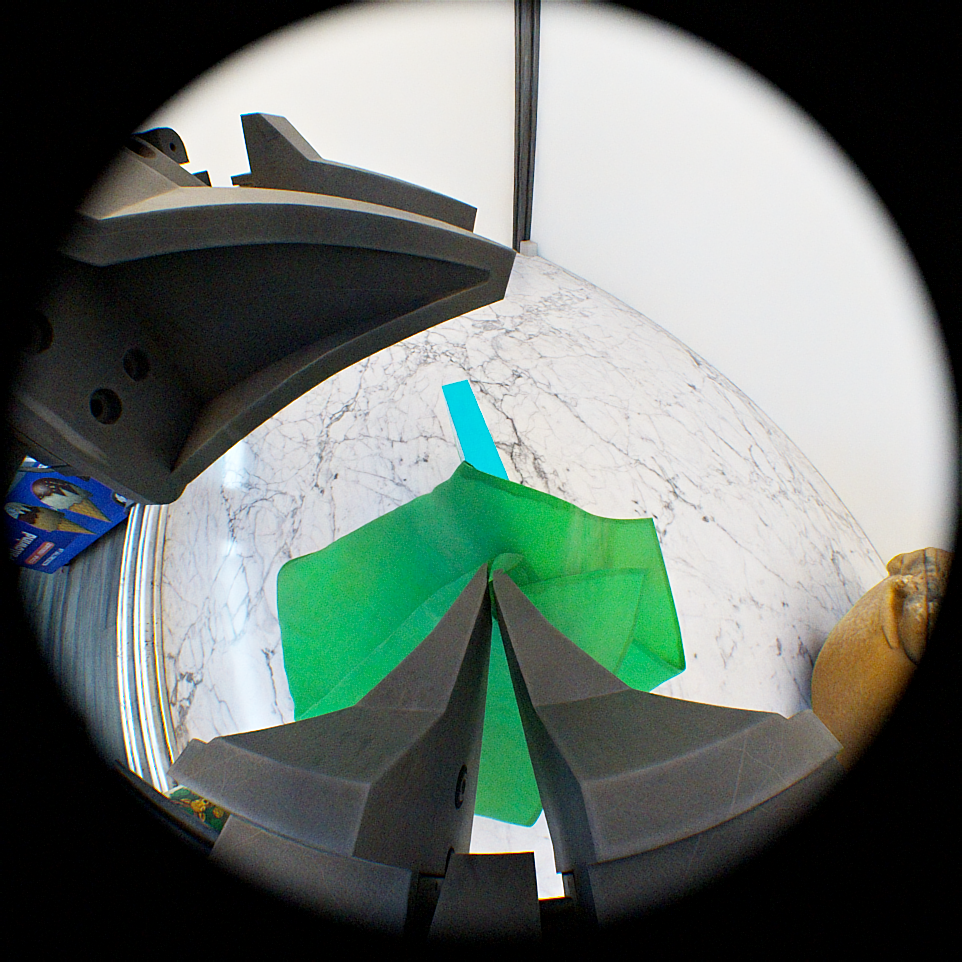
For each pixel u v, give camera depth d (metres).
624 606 0.124
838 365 0.143
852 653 0.068
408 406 0.263
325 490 0.218
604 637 0.122
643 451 0.222
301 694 0.130
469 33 0.143
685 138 0.148
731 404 0.248
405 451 0.234
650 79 0.123
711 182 0.161
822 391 0.167
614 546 0.176
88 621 0.677
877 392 0.115
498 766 0.108
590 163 0.259
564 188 0.323
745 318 0.215
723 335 0.249
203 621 0.157
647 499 0.198
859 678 0.056
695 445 0.222
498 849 0.084
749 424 0.232
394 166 0.283
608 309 0.349
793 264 0.141
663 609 0.155
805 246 0.123
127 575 0.154
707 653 0.136
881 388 0.111
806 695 0.101
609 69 0.141
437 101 0.220
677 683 0.129
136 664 0.114
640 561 0.173
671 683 0.130
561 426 0.240
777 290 0.168
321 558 0.170
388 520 0.185
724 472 0.205
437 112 0.234
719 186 0.157
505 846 0.085
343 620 0.160
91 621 0.681
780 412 0.220
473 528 0.103
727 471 0.206
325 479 0.224
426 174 0.311
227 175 0.183
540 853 0.081
